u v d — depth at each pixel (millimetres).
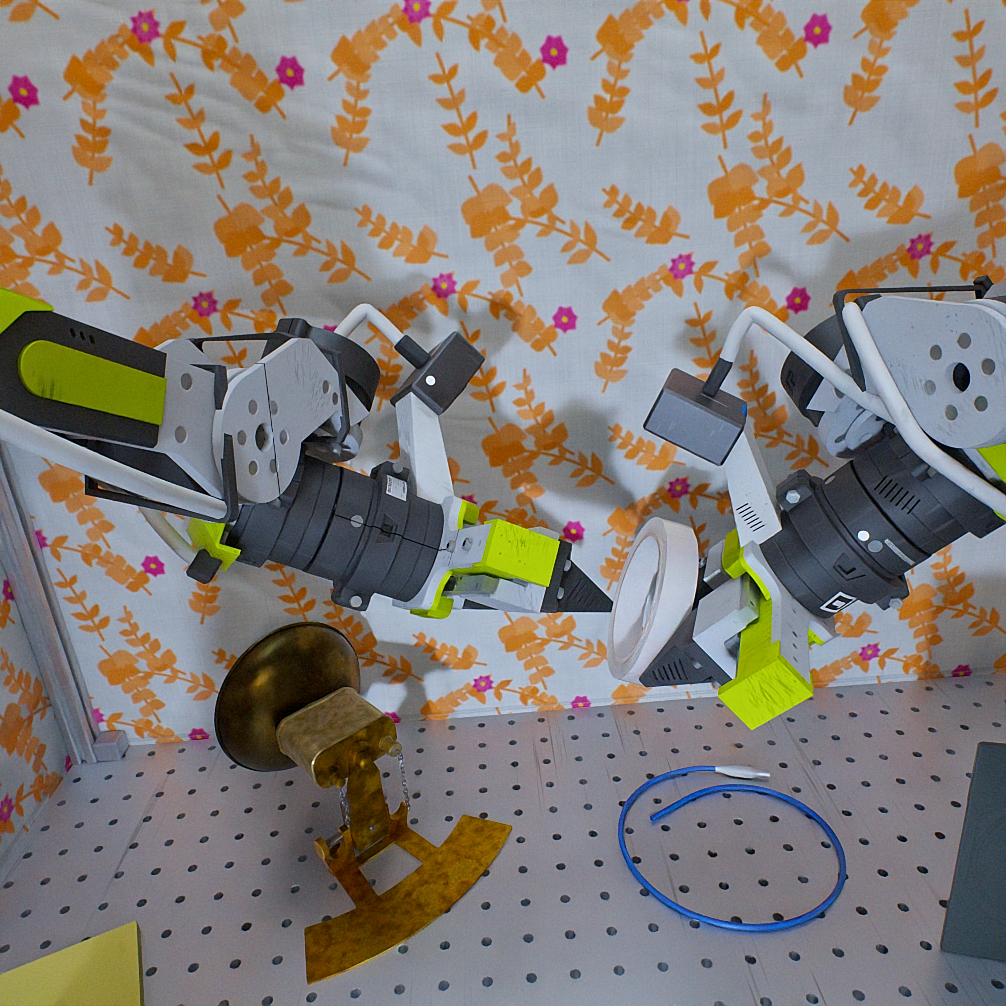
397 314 542
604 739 633
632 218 524
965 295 552
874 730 620
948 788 560
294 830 568
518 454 584
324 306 539
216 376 301
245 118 494
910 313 317
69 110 489
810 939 461
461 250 528
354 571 386
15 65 479
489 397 567
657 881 505
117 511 590
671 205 522
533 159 509
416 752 635
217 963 474
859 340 332
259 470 323
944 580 638
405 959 467
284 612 627
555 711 670
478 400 567
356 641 640
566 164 510
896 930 462
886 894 485
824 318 554
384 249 526
